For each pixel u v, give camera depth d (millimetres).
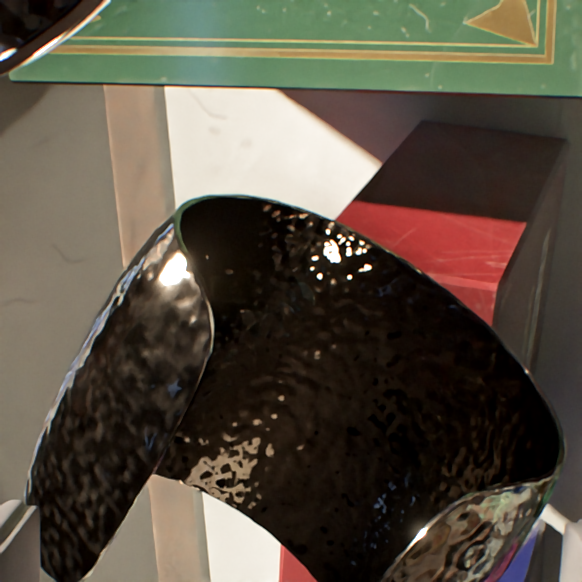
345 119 410
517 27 283
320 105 410
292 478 214
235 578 497
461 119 399
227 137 423
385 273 194
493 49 286
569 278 410
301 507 215
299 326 202
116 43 311
